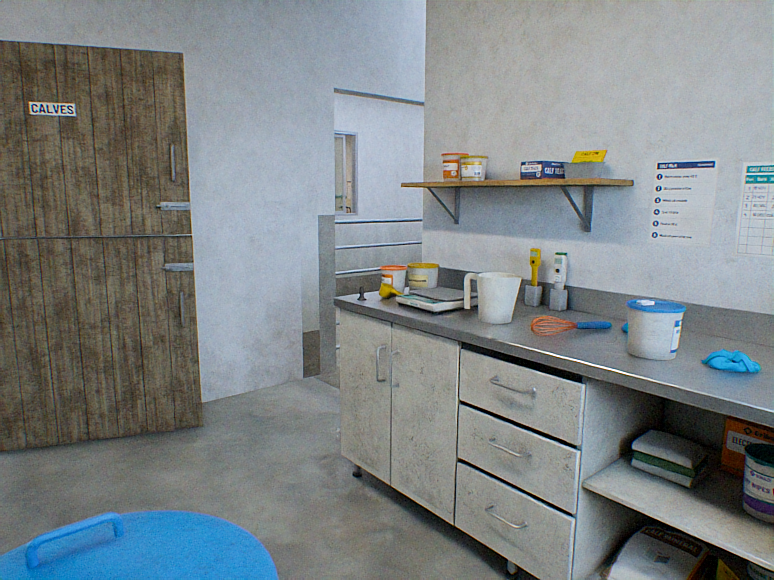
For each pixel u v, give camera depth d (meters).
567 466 1.596
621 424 1.719
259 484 2.507
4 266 2.639
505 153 2.380
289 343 3.865
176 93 2.746
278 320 3.783
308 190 3.800
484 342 1.773
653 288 1.939
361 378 2.367
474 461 1.889
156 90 2.716
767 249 1.652
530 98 2.252
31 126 2.575
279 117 3.583
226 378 3.587
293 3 3.538
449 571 1.927
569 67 2.102
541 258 2.292
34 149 2.594
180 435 3.014
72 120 2.624
